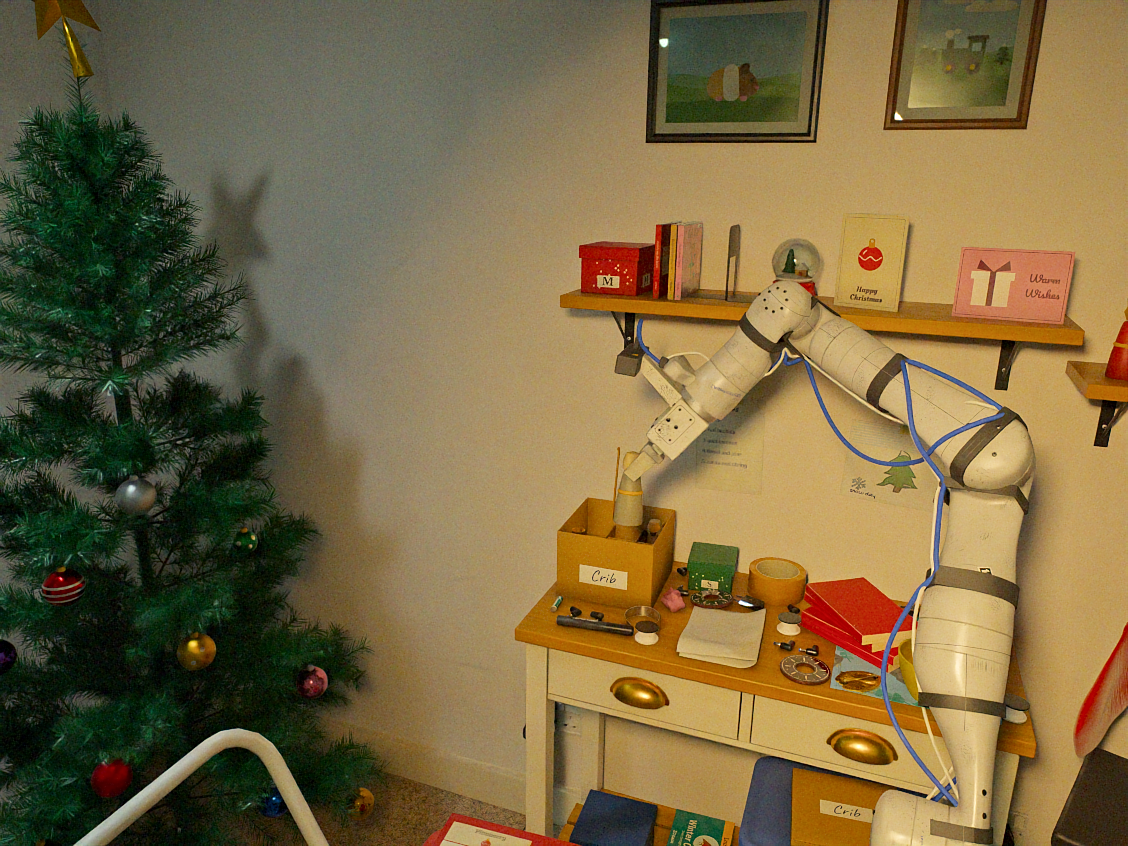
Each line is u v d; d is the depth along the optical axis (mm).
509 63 1595
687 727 1393
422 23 1639
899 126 1368
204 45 1837
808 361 1131
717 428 1628
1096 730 1264
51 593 1291
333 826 2003
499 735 2034
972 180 1362
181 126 1916
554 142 1603
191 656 1357
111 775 1319
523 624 1459
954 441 918
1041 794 1580
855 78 1386
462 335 1786
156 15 1863
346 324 1889
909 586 1571
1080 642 1484
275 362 1992
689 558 1574
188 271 1402
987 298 1271
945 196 1382
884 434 1515
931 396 952
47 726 1596
